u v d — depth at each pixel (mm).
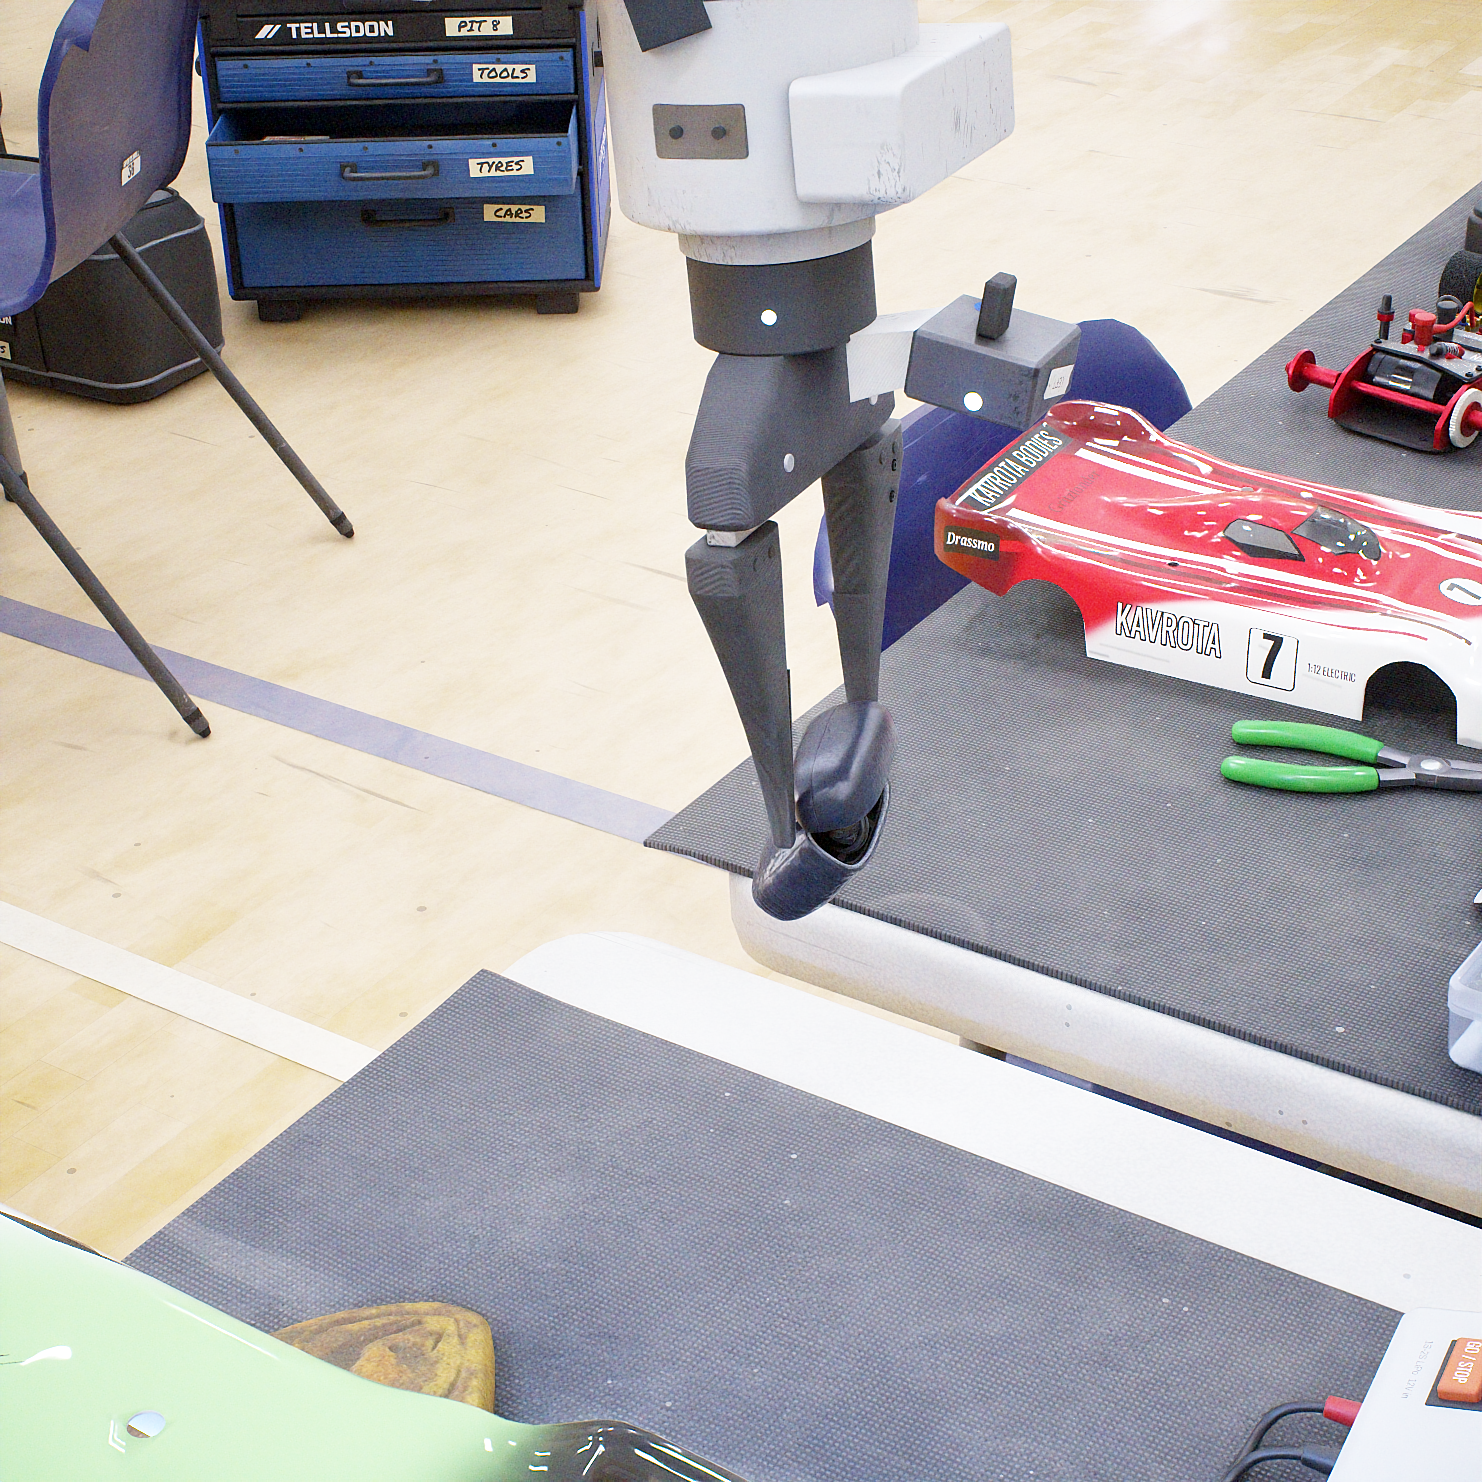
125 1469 489
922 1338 1013
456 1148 1118
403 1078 1160
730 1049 1178
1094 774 1361
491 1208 1085
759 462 859
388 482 3496
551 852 2721
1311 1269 1046
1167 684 1438
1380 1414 911
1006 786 1353
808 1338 1015
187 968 2563
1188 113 4732
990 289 847
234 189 3747
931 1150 1108
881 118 801
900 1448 965
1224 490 1529
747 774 1373
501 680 3032
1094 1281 1038
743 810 1341
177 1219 1083
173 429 3663
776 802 925
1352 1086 1146
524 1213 1081
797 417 879
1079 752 1380
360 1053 2438
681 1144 1116
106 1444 495
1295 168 4464
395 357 3862
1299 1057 1161
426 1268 1055
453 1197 1091
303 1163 1112
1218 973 1210
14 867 2724
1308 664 1397
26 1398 505
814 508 3395
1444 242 2001
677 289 4064
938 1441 968
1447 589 1431
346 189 3746
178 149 3077
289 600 3216
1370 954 1220
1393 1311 1019
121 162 2874
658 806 2791
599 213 3953
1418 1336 943
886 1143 1113
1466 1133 1120
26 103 4971
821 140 812
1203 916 1249
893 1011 1271
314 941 2596
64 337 3702
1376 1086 1143
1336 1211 1075
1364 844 1298
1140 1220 1067
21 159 3858
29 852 2748
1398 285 1928
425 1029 1189
